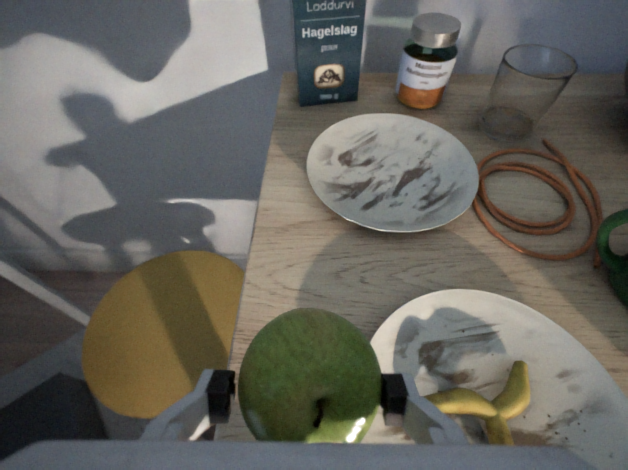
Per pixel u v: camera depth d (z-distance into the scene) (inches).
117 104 25.58
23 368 33.49
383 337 10.75
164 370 21.93
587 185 15.50
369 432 9.21
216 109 25.66
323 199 14.16
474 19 20.11
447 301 11.51
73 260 44.37
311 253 13.47
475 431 9.57
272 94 24.50
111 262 44.47
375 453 4.39
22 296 44.52
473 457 4.39
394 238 13.89
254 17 20.37
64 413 27.57
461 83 20.82
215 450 4.35
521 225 14.25
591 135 17.75
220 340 23.10
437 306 11.46
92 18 20.78
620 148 17.11
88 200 35.01
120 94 24.88
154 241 40.97
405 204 14.65
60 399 28.19
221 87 24.17
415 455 4.38
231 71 23.18
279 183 15.78
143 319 23.99
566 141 17.48
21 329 41.88
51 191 34.05
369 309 12.05
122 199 34.69
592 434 9.43
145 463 4.14
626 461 8.93
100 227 38.93
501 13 19.83
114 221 37.87
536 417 9.78
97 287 45.25
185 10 20.20
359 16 16.03
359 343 6.05
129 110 25.97
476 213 14.65
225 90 24.35
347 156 16.47
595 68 22.32
